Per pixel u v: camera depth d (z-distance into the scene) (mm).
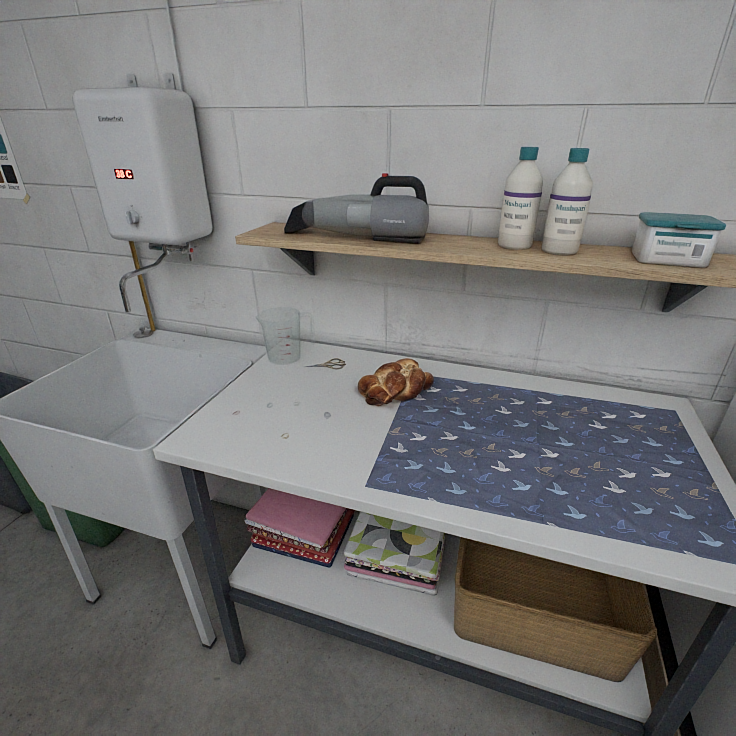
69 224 1588
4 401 1256
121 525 1270
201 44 1170
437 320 1314
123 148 1166
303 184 1255
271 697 1360
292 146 1216
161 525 1199
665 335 1138
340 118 1145
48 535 1892
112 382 1589
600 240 1086
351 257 1309
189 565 1327
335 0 1033
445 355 1358
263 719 1310
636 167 998
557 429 1062
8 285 1838
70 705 1340
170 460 993
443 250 1036
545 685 1068
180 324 1639
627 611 1121
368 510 866
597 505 850
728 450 1086
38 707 1335
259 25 1106
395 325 1365
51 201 1566
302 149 1211
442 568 1348
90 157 1211
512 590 1276
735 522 815
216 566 1215
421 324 1336
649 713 1017
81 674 1415
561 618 1003
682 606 1191
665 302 1092
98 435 1556
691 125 936
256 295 1475
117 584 1692
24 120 1449
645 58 911
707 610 1067
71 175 1489
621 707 1028
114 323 1744
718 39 866
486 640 1130
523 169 974
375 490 885
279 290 1438
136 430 1633
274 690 1377
